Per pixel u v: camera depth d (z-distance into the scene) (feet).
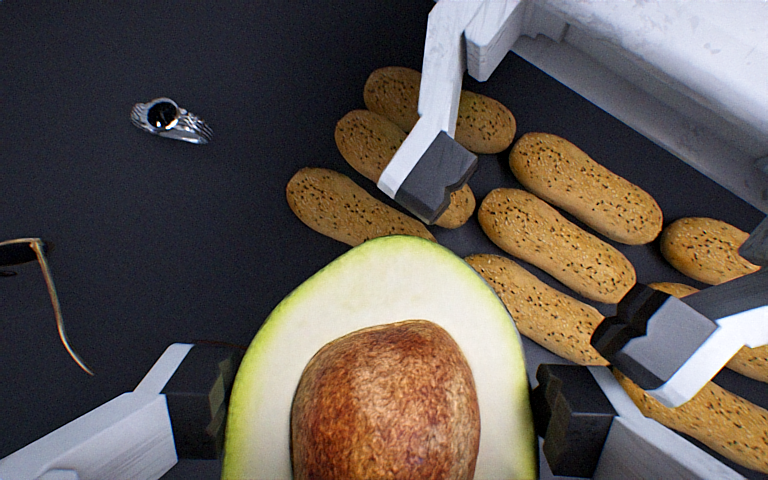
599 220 1.271
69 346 1.159
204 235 1.339
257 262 1.325
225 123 1.426
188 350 0.293
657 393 0.253
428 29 0.272
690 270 1.258
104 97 1.435
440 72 0.272
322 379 0.274
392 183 0.285
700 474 0.219
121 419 0.232
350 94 1.464
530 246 1.214
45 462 0.203
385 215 1.200
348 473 0.241
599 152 1.442
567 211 1.353
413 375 0.263
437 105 0.274
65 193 1.356
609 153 1.442
